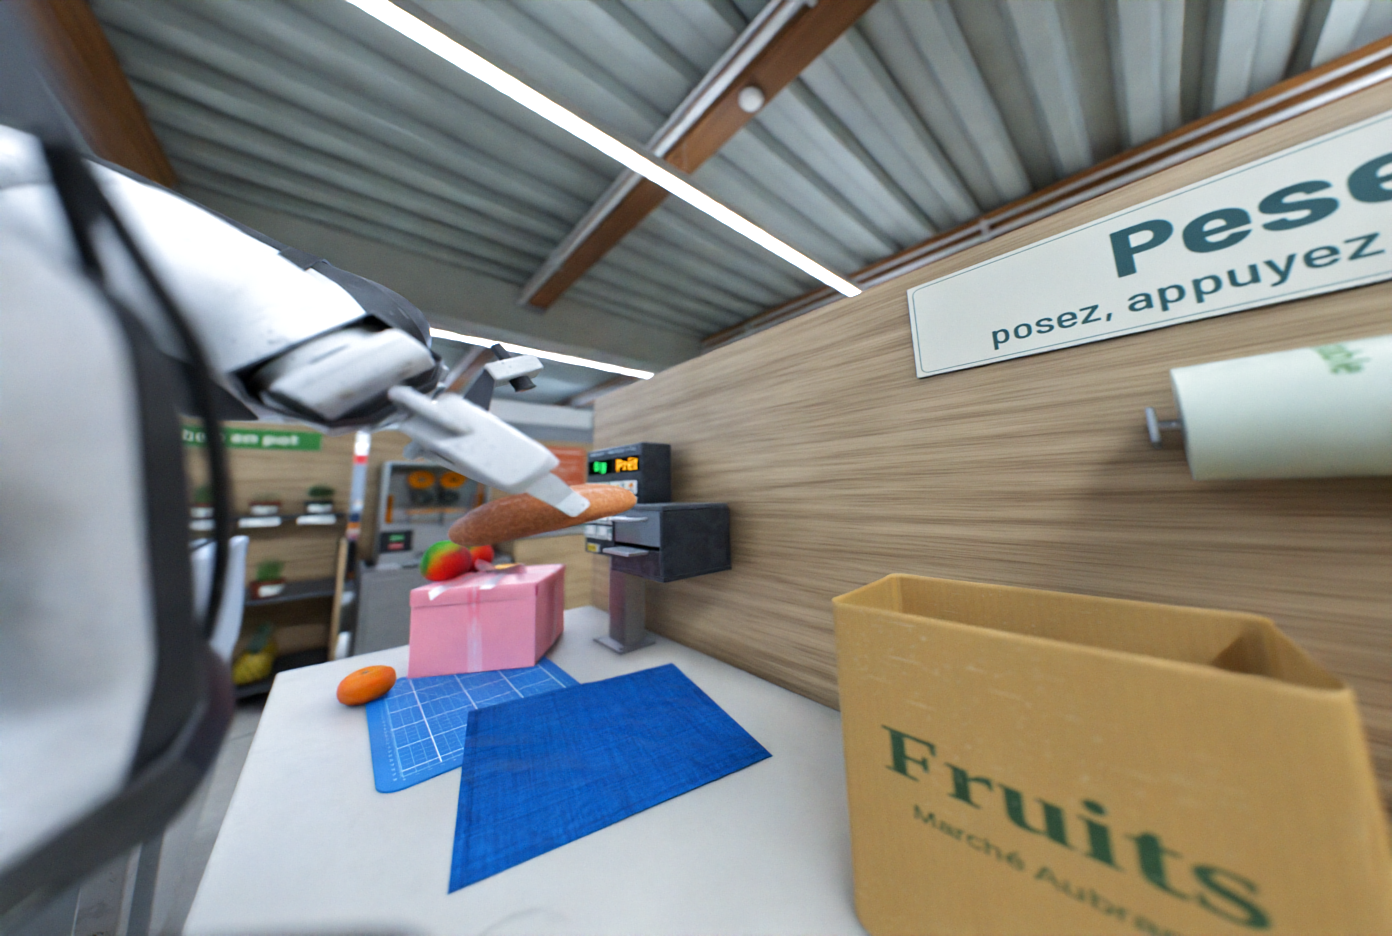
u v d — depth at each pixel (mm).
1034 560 366
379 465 2415
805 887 274
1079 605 281
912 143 2374
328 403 194
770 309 4505
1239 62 1956
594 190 2682
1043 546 363
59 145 75
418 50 1818
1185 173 317
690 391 760
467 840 317
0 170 244
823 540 527
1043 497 365
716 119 1941
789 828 322
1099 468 340
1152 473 317
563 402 8688
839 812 337
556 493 271
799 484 562
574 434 3330
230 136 2223
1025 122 2340
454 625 623
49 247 182
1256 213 287
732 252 3463
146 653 123
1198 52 1979
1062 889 190
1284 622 268
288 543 2124
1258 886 154
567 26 1805
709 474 702
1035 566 366
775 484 593
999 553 386
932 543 430
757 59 1703
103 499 98
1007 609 308
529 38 1784
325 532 2222
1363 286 257
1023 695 206
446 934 250
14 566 94
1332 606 256
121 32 1782
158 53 1851
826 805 345
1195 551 298
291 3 1698
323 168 2452
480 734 455
